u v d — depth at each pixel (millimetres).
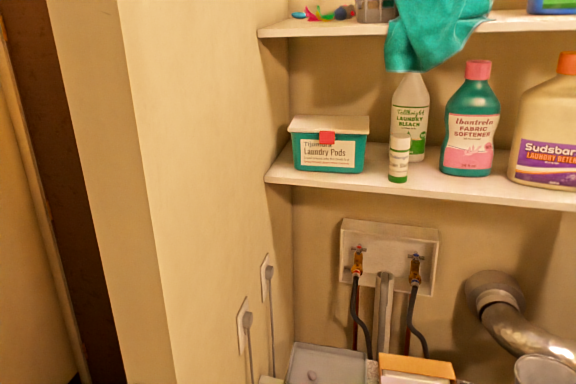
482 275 1251
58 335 2022
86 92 531
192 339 722
